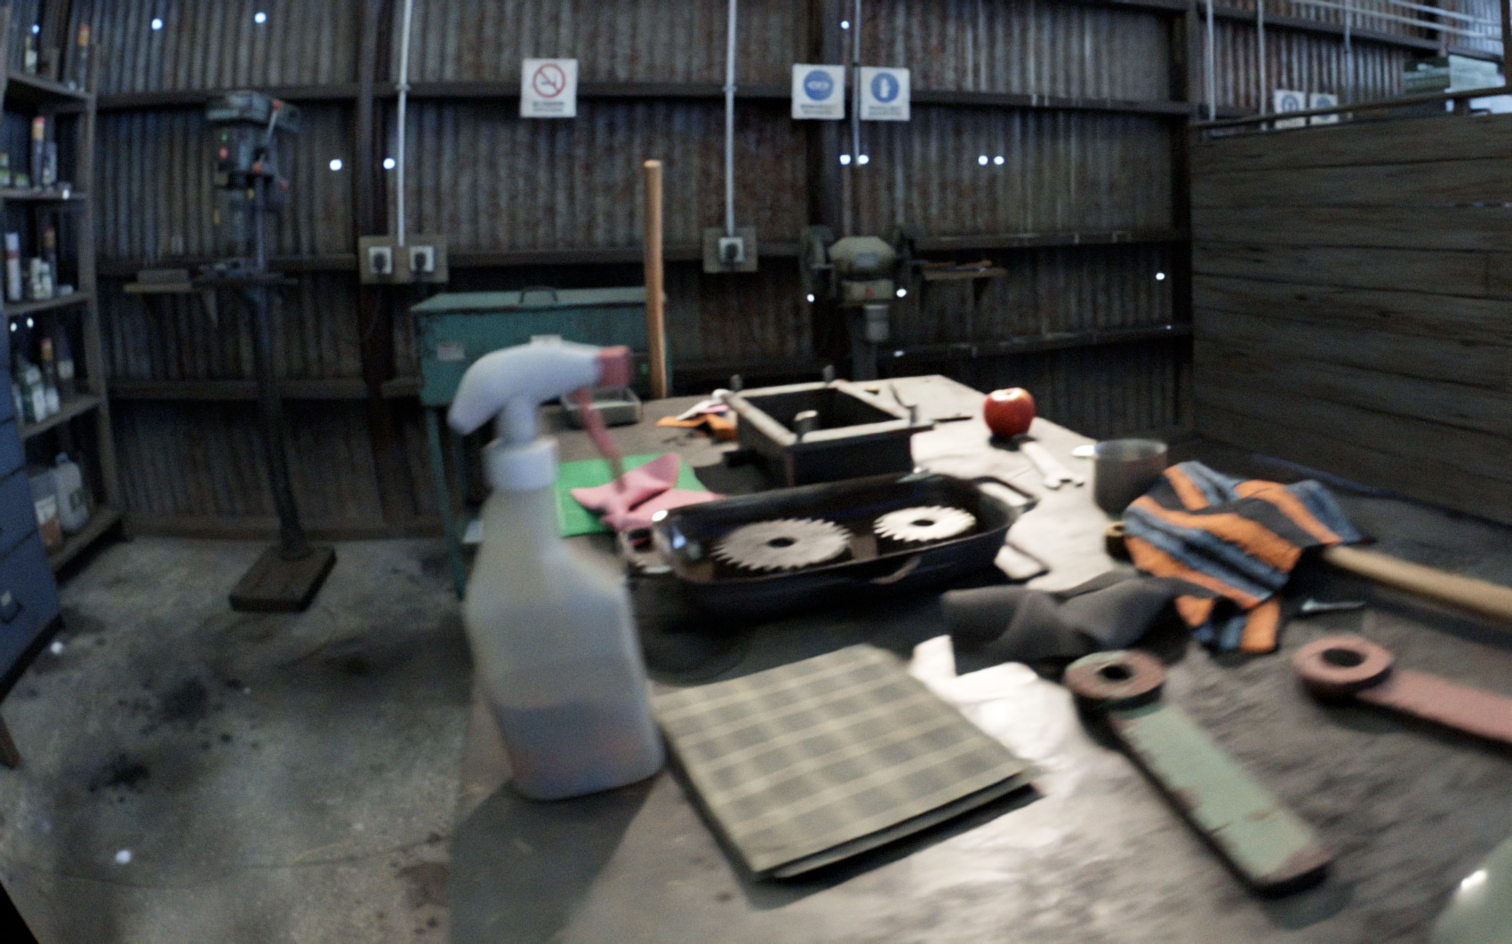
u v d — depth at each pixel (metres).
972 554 0.676
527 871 0.270
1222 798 0.378
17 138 1.274
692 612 0.581
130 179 1.784
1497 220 2.838
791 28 3.357
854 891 0.310
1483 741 0.416
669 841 0.321
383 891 0.822
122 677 0.919
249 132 1.753
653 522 0.648
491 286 2.718
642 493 0.792
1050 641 0.542
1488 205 2.979
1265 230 3.817
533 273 2.809
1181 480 0.853
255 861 0.701
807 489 0.771
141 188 1.826
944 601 0.594
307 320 2.275
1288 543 0.649
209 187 2.029
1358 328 3.378
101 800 0.502
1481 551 2.680
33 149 1.176
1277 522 0.676
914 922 0.294
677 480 0.889
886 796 0.372
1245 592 0.632
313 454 2.264
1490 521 2.941
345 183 2.384
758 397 1.033
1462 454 2.954
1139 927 0.298
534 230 2.807
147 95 1.750
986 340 3.811
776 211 3.344
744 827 0.333
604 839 0.310
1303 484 0.741
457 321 2.052
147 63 1.821
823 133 3.320
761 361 3.215
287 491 1.902
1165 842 0.358
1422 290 3.112
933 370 3.707
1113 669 0.508
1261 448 3.855
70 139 1.572
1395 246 3.216
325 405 2.308
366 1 2.304
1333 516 0.717
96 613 1.074
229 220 2.086
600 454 0.970
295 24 2.229
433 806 1.109
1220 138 4.228
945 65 3.732
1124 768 0.424
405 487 2.399
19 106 1.206
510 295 2.411
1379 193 3.276
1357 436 3.378
